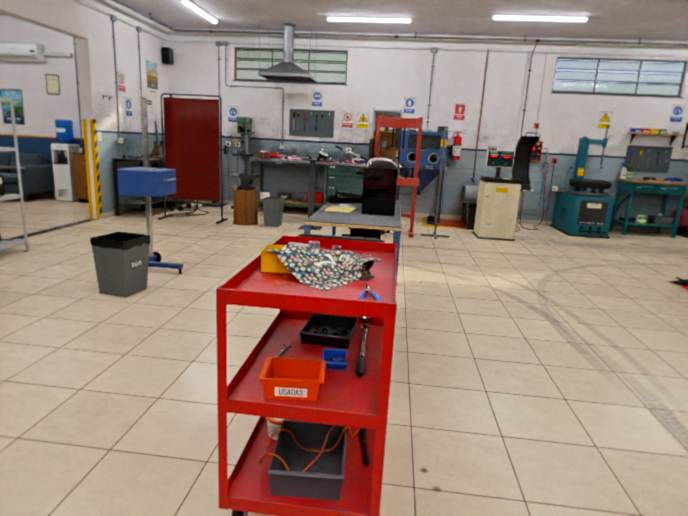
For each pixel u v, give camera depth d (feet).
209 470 6.100
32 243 17.287
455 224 26.160
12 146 28.197
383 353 4.312
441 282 14.973
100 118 22.027
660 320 12.515
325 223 7.955
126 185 13.374
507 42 25.497
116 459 6.216
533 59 25.628
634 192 26.553
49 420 6.966
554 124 26.241
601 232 23.570
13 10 16.703
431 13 21.451
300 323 6.947
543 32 23.881
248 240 19.574
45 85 27.117
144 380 8.213
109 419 7.063
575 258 19.298
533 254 19.652
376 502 4.679
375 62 26.602
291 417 4.586
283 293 4.737
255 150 28.521
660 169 26.073
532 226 26.804
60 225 20.658
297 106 27.648
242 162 28.780
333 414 4.525
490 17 21.620
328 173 26.144
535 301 13.564
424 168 25.675
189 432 6.851
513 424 7.456
